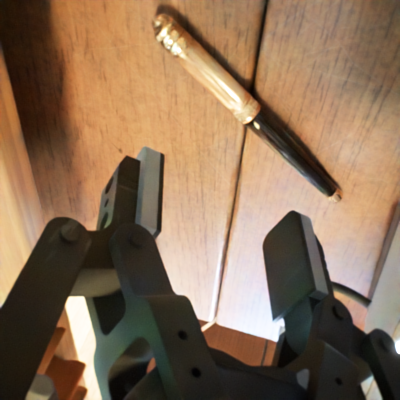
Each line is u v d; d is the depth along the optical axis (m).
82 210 0.384
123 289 0.135
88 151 0.337
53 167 0.358
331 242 0.333
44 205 0.393
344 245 0.332
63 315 0.366
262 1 0.235
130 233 0.141
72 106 0.312
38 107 0.321
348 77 0.248
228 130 0.292
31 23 0.277
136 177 0.167
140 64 0.277
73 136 0.331
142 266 0.138
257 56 0.261
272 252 0.200
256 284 0.389
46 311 0.115
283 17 0.236
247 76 0.264
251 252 0.363
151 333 0.123
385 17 0.223
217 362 0.132
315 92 0.259
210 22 0.248
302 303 0.176
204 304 0.429
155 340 0.122
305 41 0.241
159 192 0.162
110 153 0.332
